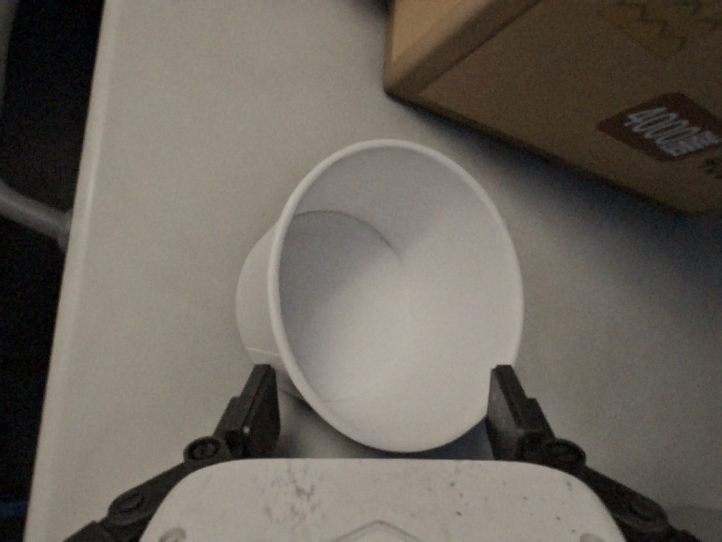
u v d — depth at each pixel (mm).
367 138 261
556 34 210
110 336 184
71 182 931
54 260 900
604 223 371
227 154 218
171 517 97
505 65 234
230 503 99
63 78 947
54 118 930
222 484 104
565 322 330
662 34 206
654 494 360
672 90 244
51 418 172
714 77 231
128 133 197
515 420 142
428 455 255
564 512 95
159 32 209
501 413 157
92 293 183
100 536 117
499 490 100
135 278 191
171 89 208
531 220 325
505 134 306
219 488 103
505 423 152
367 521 93
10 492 823
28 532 166
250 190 222
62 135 933
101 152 191
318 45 252
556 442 136
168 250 199
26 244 880
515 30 210
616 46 215
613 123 279
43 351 874
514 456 141
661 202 400
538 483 102
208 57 219
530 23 205
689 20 197
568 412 320
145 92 202
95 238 186
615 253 373
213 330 205
